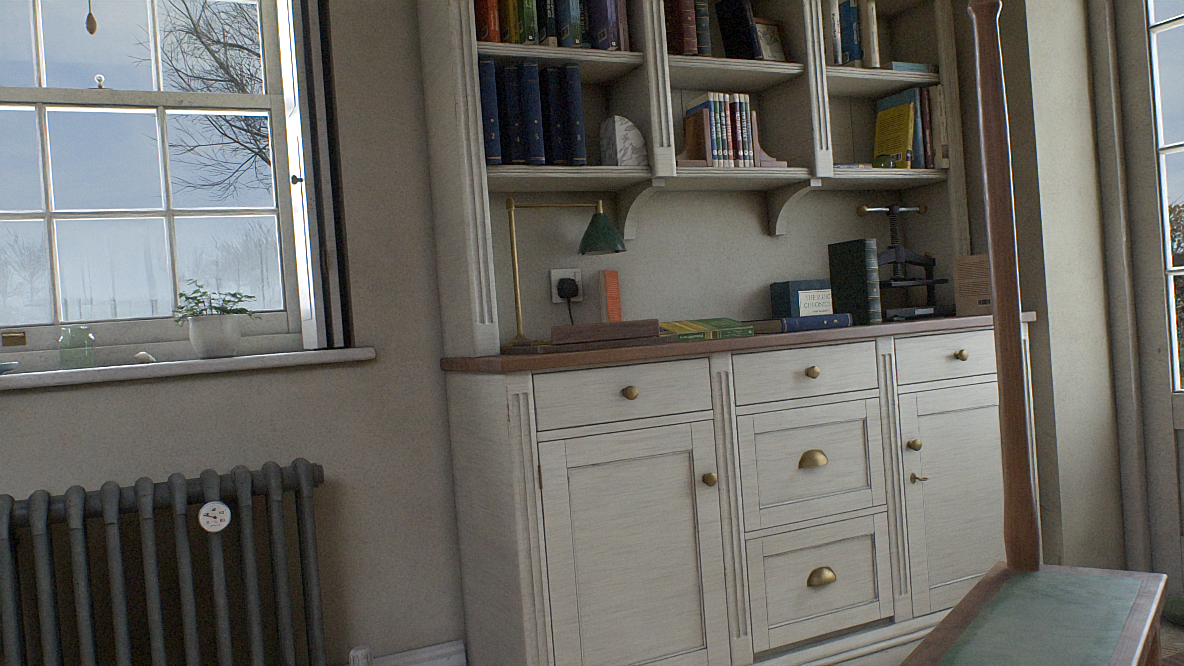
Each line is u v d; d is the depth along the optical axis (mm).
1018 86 2599
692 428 2091
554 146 2186
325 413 2152
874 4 2588
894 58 2912
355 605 2172
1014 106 2616
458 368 2135
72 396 1927
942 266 2802
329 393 2157
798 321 2222
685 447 2082
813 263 2779
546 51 2168
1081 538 2611
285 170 2405
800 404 2224
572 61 2221
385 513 2207
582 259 2447
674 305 2566
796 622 2209
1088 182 2655
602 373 1995
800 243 2759
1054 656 787
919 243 2878
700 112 2374
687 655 2073
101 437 1949
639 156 2280
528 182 2223
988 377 2501
